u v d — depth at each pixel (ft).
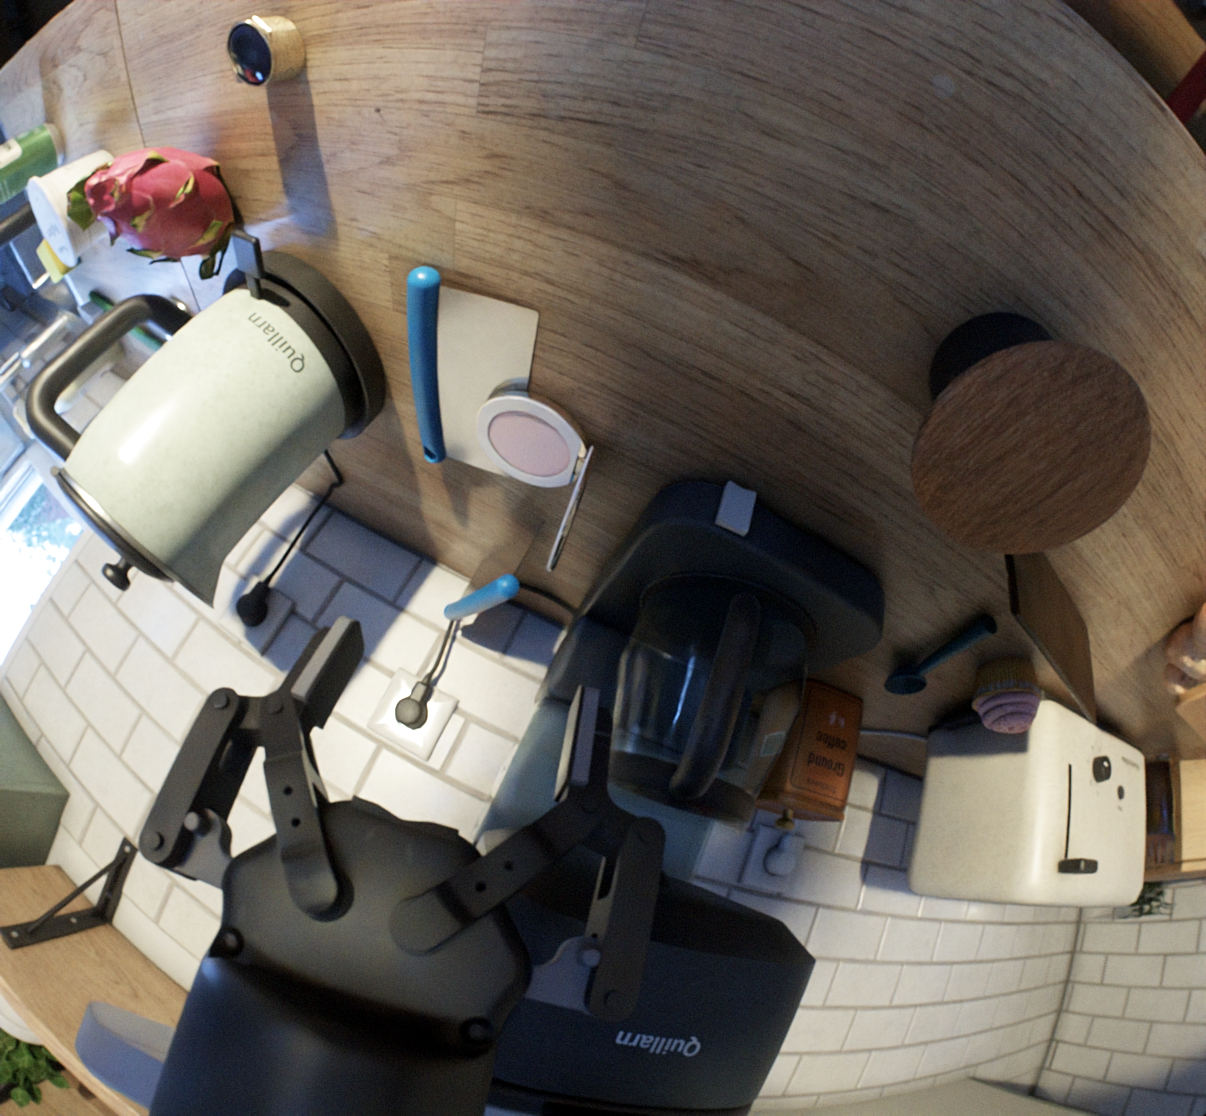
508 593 1.076
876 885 1.477
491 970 0.247
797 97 0.303
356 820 0.313
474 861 0.318
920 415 0.549
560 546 0.779
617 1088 0.324
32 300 1.561
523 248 0.600
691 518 0.789
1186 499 0.328
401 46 0.348
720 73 0.311
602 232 0.539
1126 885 0.503
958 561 0.717
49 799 0.792
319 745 1.365
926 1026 1.082
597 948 0.285
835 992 1.201
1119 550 0.477
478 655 1.668
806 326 0.535
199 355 0.622
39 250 0.790
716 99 0.339
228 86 0.395
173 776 0.269
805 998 1.184
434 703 1.512
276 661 1.457
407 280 0.661
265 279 0.729
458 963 0.245
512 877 0.298
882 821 1.638
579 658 1.200
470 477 1.191
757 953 0.462
